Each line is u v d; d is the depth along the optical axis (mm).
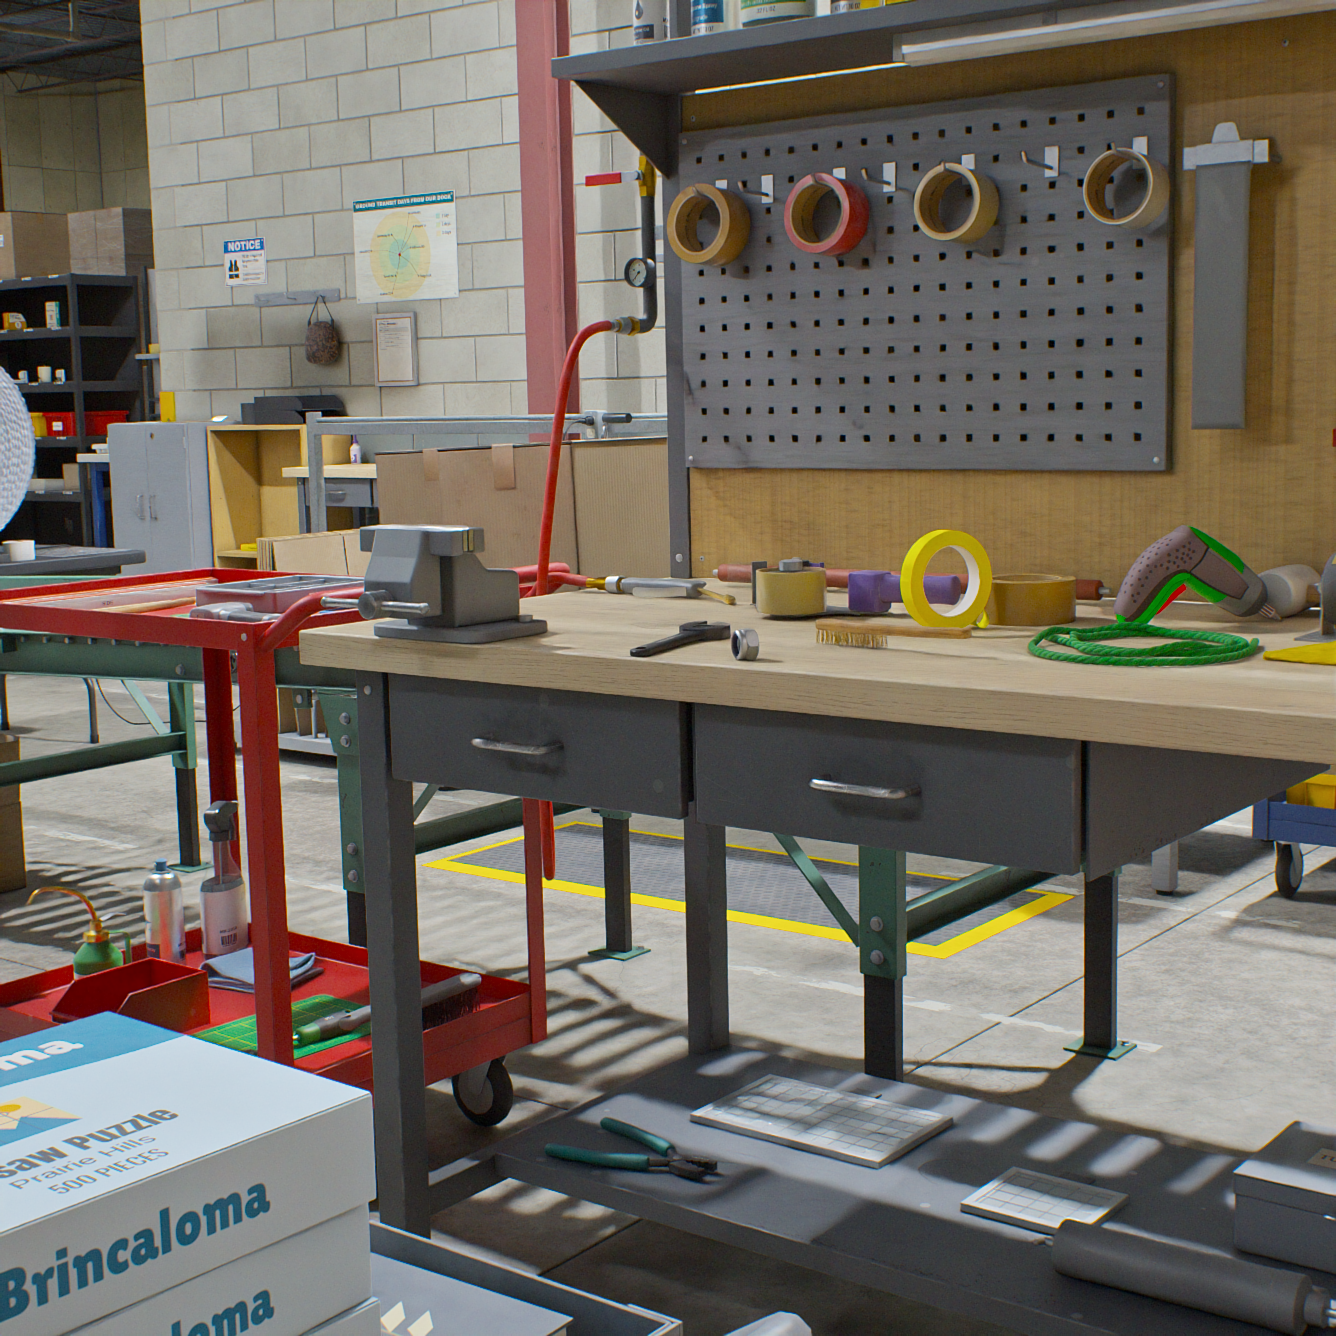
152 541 9710
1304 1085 3287
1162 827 1896
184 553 9571
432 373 9003
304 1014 3132
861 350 2595
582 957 4128
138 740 4822
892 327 2562
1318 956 4015
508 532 3384
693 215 2708
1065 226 2398
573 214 7991
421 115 8855
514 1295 1078
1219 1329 1988
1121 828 1822
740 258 2694
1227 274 2244
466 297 8821
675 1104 2650
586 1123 2588
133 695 5046
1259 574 2199
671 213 2687
